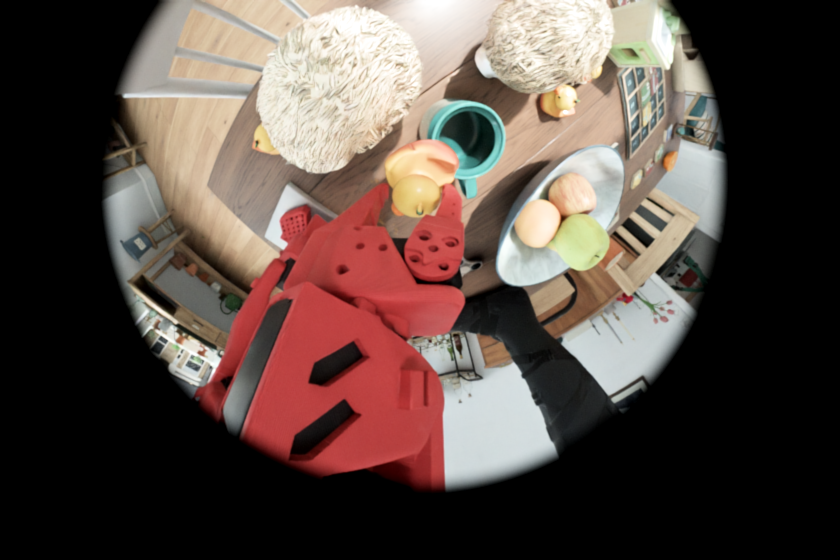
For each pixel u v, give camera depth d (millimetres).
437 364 1535
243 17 536
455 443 705
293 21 615
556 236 207
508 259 268
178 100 631
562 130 230
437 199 123
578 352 838
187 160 828
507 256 267
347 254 55
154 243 704
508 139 232
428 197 117
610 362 600
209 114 734
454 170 124
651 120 219
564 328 873
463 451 617
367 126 99
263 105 80
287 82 70
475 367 1297
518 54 96
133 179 603
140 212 674
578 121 224
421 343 1685
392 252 57
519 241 289
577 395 120
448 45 176
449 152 117
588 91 201
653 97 194
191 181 905
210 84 158
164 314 577
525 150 241
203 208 1025
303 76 69
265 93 77
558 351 205
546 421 118
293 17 604
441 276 51
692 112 584
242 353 69
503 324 311
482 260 338
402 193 117
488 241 314
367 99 86
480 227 296
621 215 357
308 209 234
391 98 100
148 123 614
